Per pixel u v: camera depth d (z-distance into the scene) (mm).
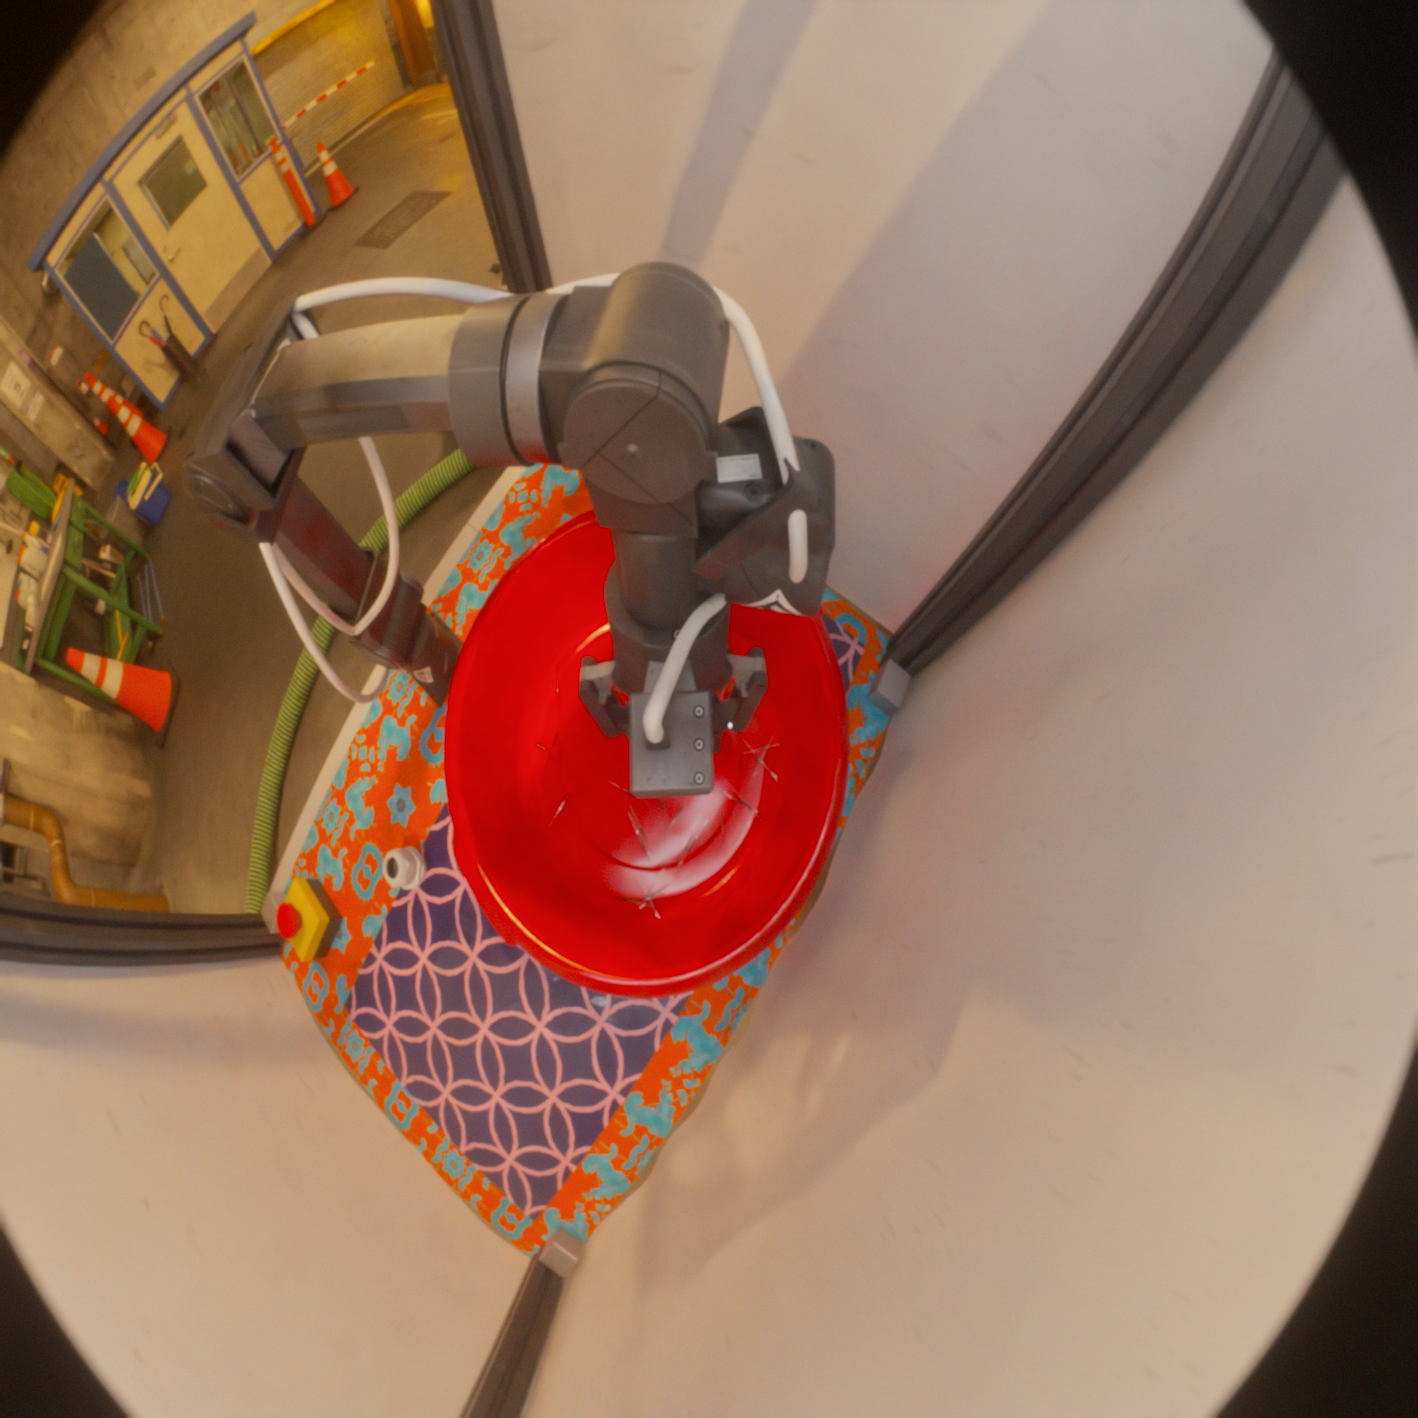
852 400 343
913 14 92
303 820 524
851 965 308
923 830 303
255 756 1356
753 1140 271
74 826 792
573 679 552
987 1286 59
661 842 502
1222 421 83
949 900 231
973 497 328
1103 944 104
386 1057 442
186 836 1275
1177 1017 58
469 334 127
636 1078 442
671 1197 311
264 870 1160
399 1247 270
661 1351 149
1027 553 274
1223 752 71
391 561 297
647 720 181
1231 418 76
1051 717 194
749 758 522
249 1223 154
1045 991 122
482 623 423
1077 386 193
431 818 519
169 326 1812
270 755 1267
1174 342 98
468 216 2202
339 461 1680
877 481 393
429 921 488
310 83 2864
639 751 223
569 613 527
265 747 1363
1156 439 140
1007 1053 122
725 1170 270
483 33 177
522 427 140
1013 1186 78
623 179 292
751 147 222
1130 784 117
